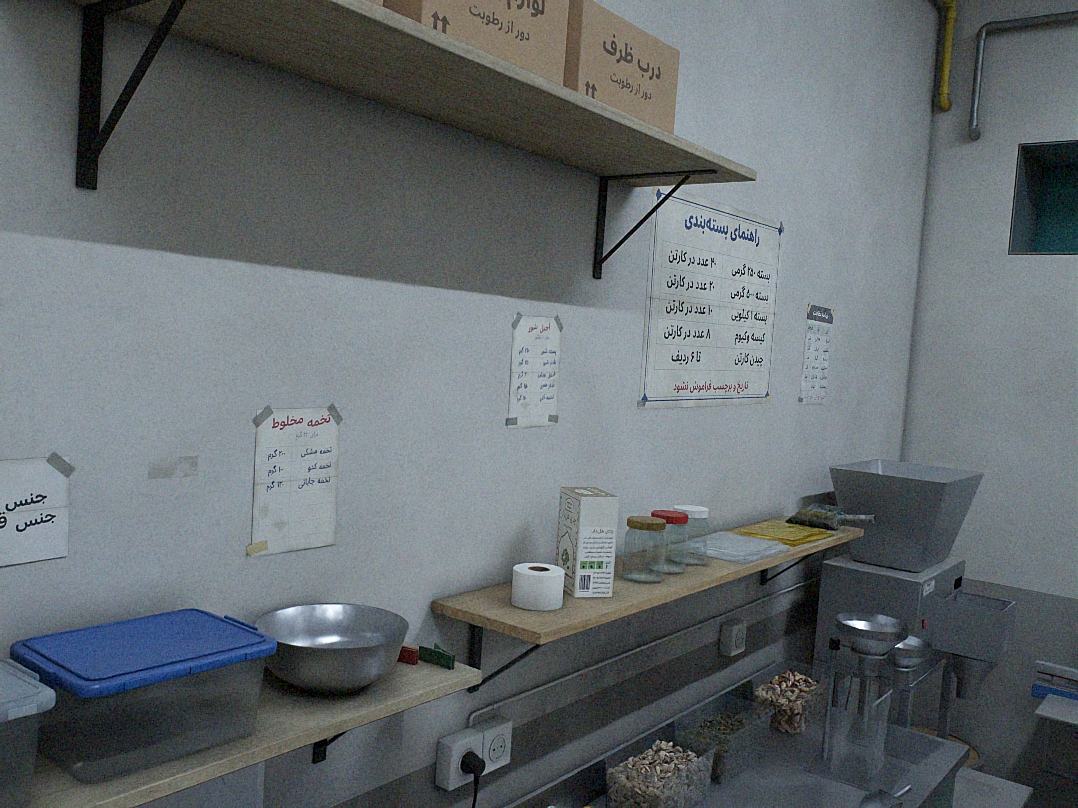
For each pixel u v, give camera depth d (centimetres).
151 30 115.3
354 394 146.3
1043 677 339.2
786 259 267.7
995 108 347.6
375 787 157.9
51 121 107.1
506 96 135.4
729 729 237.0
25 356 107.3
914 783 229.6
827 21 275.0
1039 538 339.7
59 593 112.9
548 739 196.6
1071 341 333.1
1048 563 338.0
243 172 127.3
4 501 106.8
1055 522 336.6
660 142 157.9
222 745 110.8
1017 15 342.9
